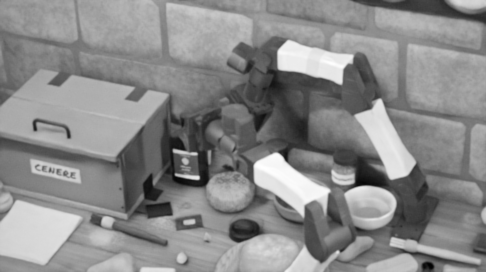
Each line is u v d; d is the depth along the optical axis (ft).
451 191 9.632
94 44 10.340
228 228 9.442
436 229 9.328
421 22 8.876
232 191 9.532
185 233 9.406
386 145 9.080
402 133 9.508
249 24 9.535
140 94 9.886
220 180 9.670
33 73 10.839
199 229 9.444
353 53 9.280
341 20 9.153
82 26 10.282
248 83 9.453
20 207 9.716
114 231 9.464
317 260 7.460
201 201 9.767
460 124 9.240
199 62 9.965
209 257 9.136
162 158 10.041
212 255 9.155
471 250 9.088
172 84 10.222
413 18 8.885
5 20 10.616
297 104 9.794
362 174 9.922
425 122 9.360
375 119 8.985
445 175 9.587
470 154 9.367
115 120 9.562
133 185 9.570
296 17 9.315
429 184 9.686
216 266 8.920
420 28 8.909
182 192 9.887
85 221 9.593
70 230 9.456
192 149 8.339
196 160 9.759
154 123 9.736
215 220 9.538
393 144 9.064
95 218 9.487
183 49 9.955
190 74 10.081
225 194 9.507
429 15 8.814
